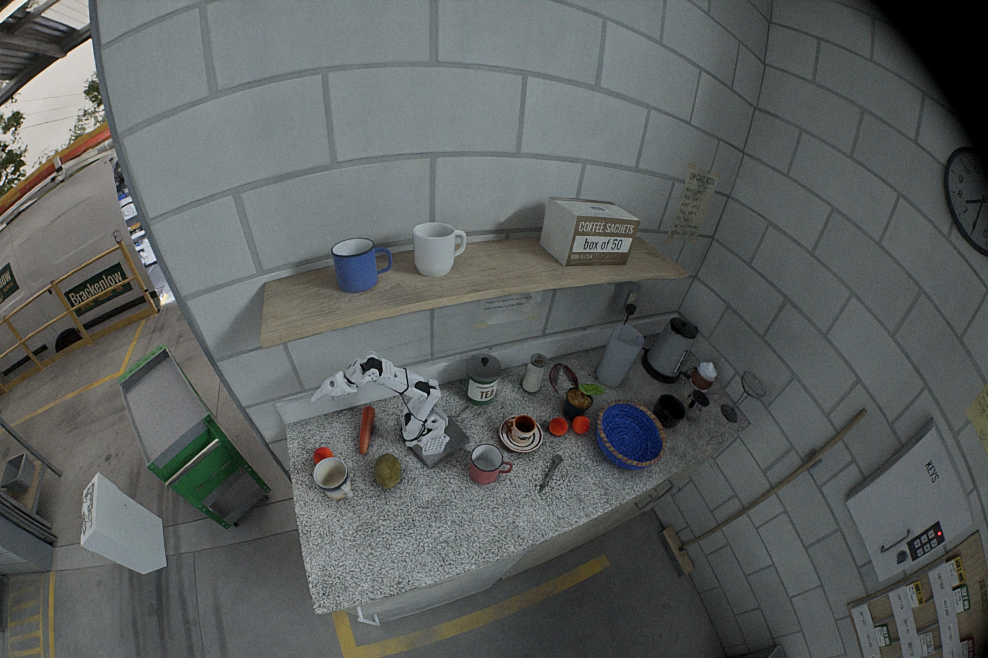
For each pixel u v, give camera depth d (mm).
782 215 632
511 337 1090
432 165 598
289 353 855
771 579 910
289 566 1567
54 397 2296
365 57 382
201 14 203
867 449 491
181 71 275
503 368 1168
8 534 957
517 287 648
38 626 967
